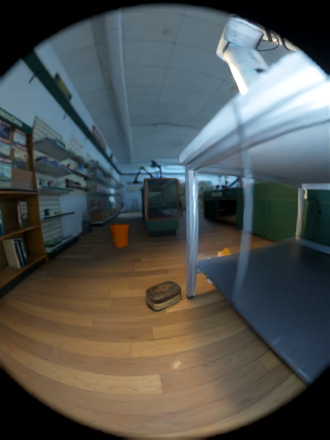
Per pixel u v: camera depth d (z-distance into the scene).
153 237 2.130
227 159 0.526
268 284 0.412
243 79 0.173
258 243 1.522
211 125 0.282
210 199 3.363
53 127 1.297
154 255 1.411
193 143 0.411
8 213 0.733
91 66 1.022
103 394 0.150
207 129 0.305
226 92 1.939
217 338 0.411
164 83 1.849
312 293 0.257
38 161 0.969
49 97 0.902
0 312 0.255
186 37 0.639
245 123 0.210
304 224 0.972
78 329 0.428
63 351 0.277
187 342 0.415
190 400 0.152
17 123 0.536
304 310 0.213
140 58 1.104
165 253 1.457
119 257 1.359
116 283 0.883
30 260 0.873
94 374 0.224
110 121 3.166
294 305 0.255
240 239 1.767
